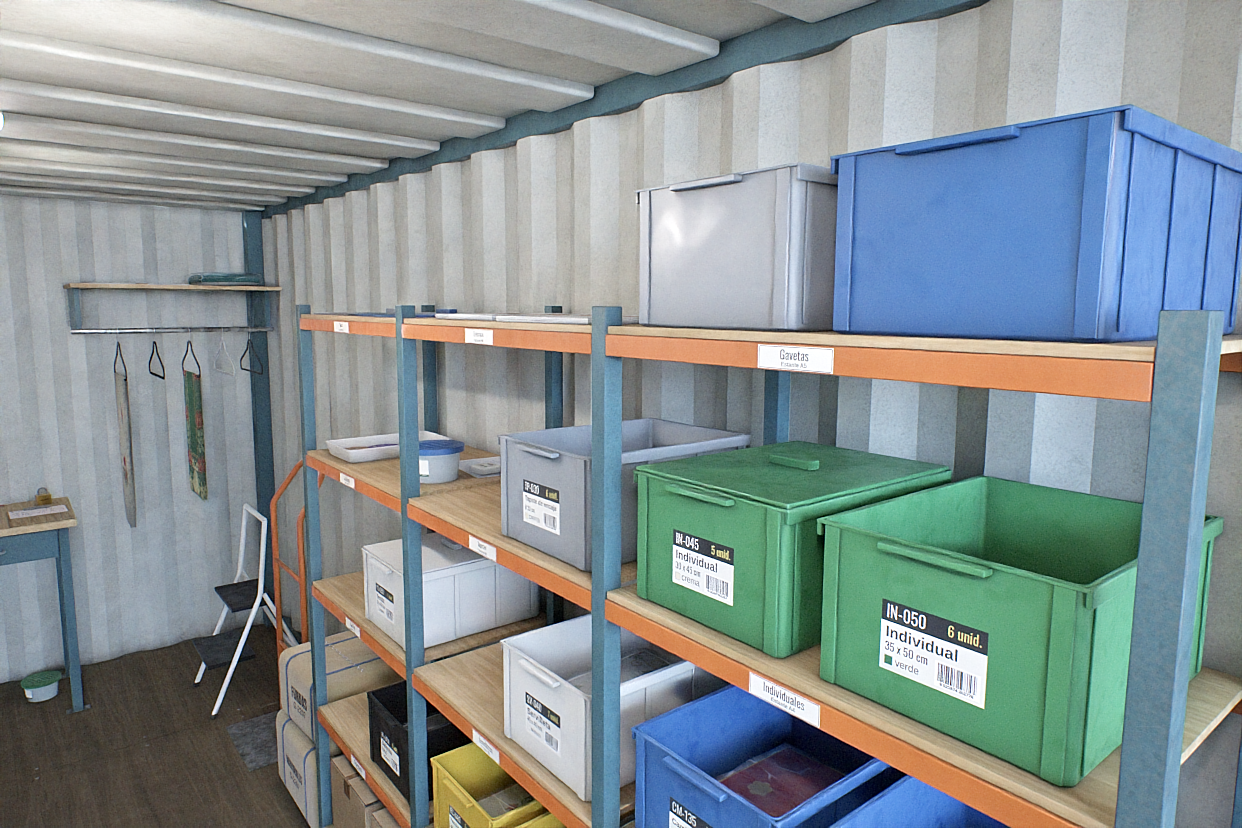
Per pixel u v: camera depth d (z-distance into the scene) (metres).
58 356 3.819
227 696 3.687
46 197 3.711
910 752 0.826
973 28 1.206
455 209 2.545
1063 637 0.719
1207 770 1.005
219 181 3.267
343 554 3.586
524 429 2.261
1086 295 0.683
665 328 1.086
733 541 1.045
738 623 1.049
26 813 2.835
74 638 3.507
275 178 3.116
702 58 1.580
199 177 3.219
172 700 3.647
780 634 0.996
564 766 1.419
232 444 4.365
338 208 3.379
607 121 1.897
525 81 1.767
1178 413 0.616
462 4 1.302
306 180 3.163
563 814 1.381
